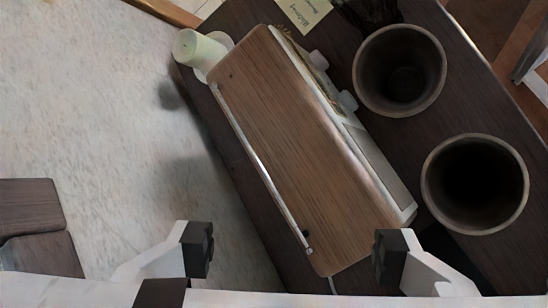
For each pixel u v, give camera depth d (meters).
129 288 0.098
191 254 0.133
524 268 0.427
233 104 0.440
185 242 0.131
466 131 0.468
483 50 1.169
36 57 0.465
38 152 0.392
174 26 0.879
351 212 0.365
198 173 0.620
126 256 0.412
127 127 0.539
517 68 0.982
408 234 0.136
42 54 0.476
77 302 0.091
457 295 0.104
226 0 0.667
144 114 0.590
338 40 0.560
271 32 0.428
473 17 1.186
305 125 0.393
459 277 0.112
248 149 0.414
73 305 0.090
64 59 0.507
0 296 0.091
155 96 0.645
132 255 0.419
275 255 0.600
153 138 0.575
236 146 0.645
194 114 0.721
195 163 0.630
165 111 0.644
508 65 1.131
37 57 0.466
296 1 0.596
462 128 0.471
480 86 0.461
